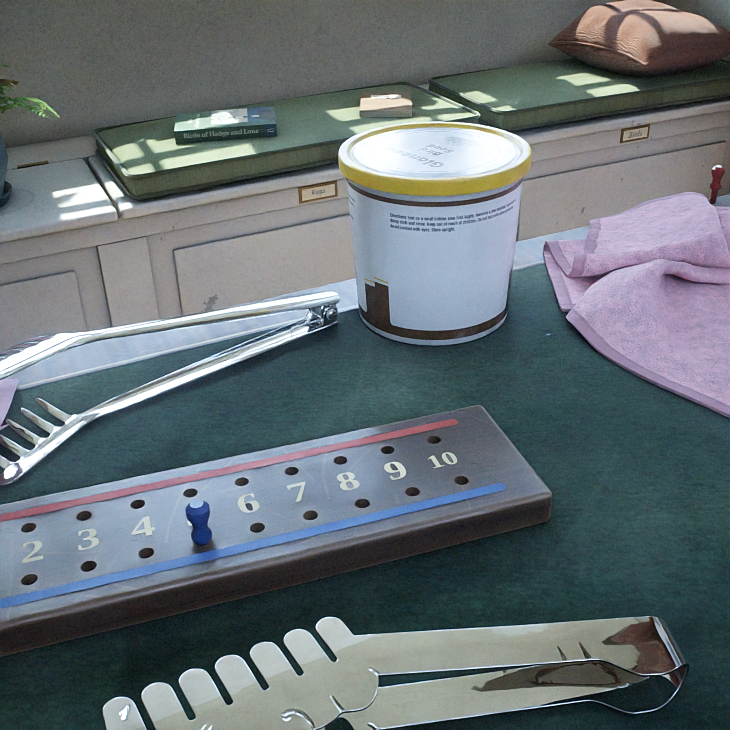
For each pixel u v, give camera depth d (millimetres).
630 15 1993
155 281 1696
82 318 1659
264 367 544
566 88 1957
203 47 1976
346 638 320
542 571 389
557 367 534
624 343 542
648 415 488
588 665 342
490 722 324
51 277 1598
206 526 381
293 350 560
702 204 677
